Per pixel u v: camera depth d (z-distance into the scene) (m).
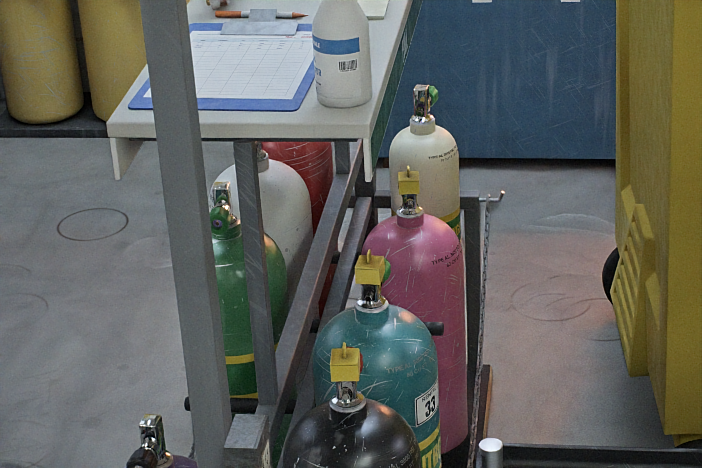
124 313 3.664
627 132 3.205
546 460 1.618
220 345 1.786
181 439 3.186
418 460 2.020
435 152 2.874
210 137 1.954
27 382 3.415
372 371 2.178
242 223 2.031
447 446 2.850
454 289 2.719
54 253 3.959
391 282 2.684
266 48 2.160
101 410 3.299
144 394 3.345
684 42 2.403
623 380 3.287
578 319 3.521
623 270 3.116
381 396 2.188
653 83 2.805
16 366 3.478
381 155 4.263
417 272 2.669
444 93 4.151
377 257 2.200
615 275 3.179
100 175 4.368
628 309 3.005
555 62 4.067
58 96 4.604
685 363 2.675
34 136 4.634
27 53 4.522
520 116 4.152
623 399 3.224
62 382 3.407
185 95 1.619
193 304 1.739
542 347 3.423
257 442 1.813
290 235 2.694
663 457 1.597
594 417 3.171
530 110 4.140
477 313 3.211
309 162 2.900
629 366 2.944
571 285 3.661
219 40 2.200
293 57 2.122
